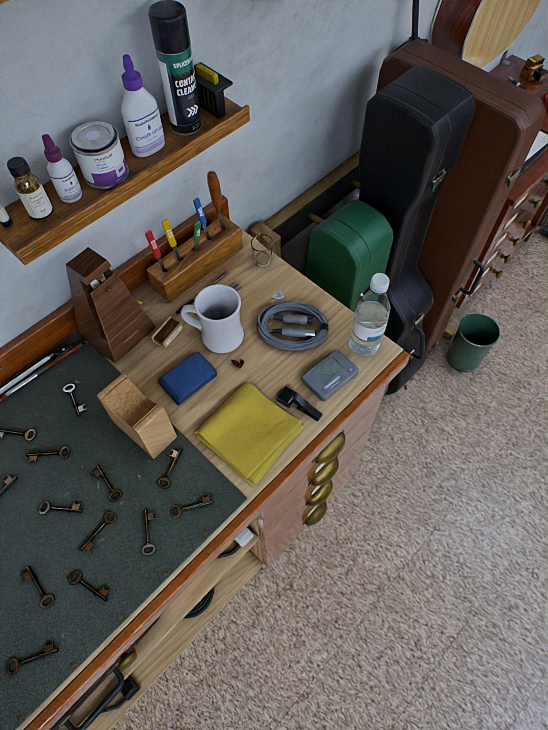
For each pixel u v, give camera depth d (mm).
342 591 1691
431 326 1789
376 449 1924
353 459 1559
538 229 2414
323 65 1239
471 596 1684
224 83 929
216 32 967
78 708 1146
